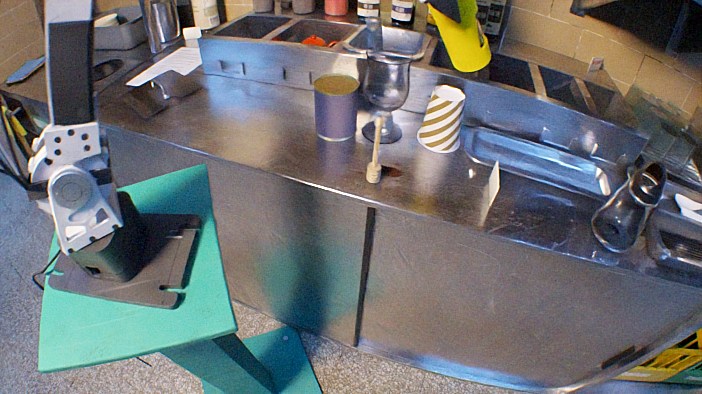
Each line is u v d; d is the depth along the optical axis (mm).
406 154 545
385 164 526
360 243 569
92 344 262
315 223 574
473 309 636
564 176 523
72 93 192
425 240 533
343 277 677
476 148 564
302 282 767
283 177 501
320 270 690
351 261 621
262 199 581
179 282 322
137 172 711
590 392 825
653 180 355
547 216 457
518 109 550
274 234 653
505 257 496
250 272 847
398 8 702
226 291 330
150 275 324
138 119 608
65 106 193
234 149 541
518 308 583
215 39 667
